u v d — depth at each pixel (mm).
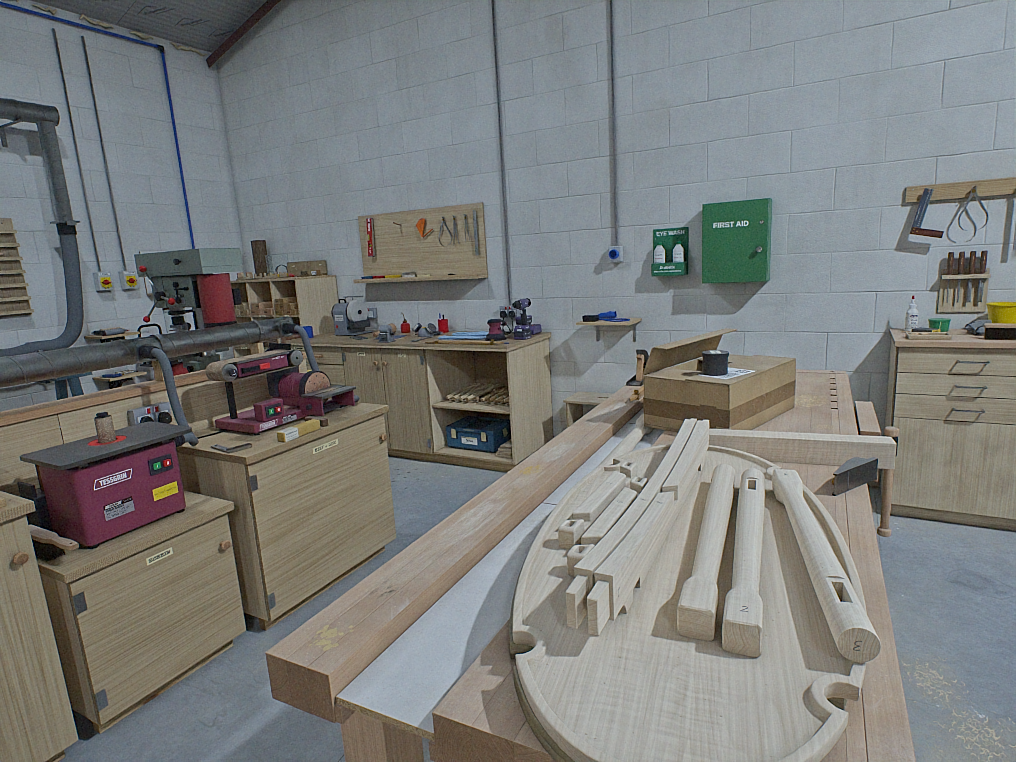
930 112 3006
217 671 2192
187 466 2422
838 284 3353
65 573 1737
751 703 668
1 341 4096
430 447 4237
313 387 2706
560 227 4088
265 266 5411
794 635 778
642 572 915
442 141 4401
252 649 2308
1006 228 2954
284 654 867
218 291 2795
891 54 3034
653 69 3597
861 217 3237
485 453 4150
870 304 3298
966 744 1693
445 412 4346
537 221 4162
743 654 745
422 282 4747
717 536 971
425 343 4064
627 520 983
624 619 833
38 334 4282
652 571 952
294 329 2903
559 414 4386
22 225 4169
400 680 853
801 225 3383
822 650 746
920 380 2877
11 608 1640
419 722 773
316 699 841
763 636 780
